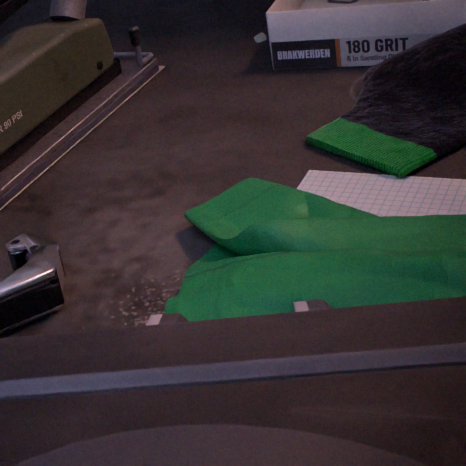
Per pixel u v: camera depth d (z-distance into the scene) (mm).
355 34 639
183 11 849
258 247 452
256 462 71
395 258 385
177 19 833
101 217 549
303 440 75
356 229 443
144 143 624
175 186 562
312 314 152
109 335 158
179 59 745
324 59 659
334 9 635
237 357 138
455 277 362
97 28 661
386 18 624
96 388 139
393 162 512
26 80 601
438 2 603
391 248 421
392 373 129
